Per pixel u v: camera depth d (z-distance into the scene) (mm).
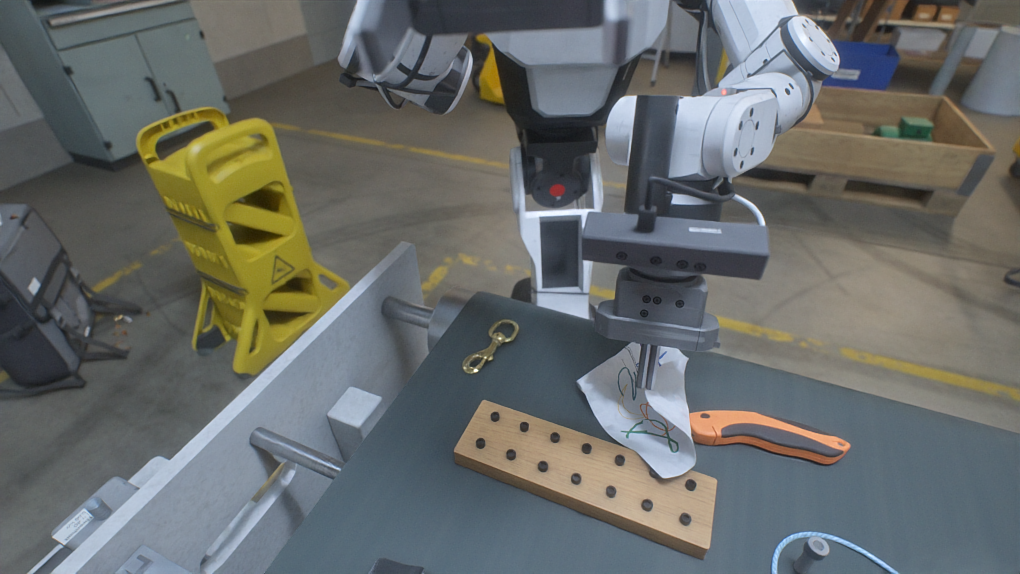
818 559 412
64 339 1713
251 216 1553
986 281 2108
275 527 692
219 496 582
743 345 1834
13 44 2665
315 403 708
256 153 1529
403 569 437
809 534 460
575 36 718
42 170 3014
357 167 3034
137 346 1867
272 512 678
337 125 3572
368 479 512
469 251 2325
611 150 478
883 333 1874
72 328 1722
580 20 243
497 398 591
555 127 890
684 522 447
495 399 590
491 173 2953
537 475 490
